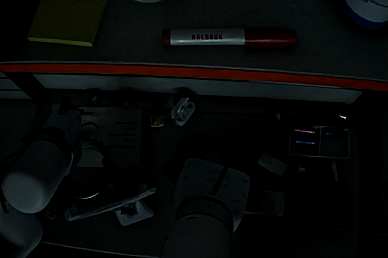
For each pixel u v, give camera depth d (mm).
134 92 942
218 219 451
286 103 930
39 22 380
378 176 897
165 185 880
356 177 876
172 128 916
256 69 371
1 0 382
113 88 931
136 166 892
